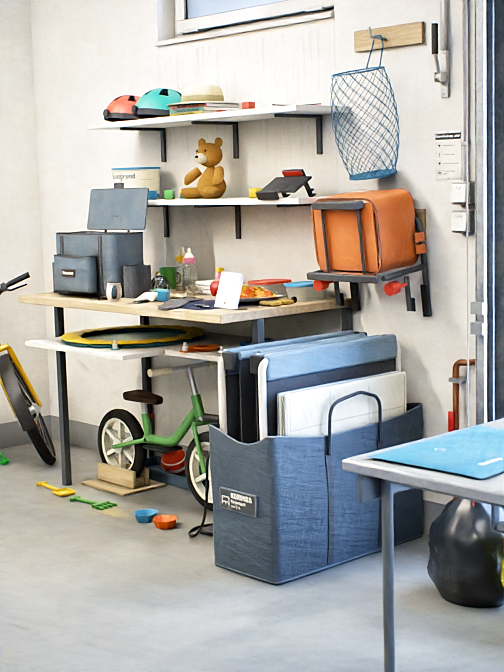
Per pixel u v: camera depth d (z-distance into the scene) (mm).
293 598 3489
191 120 4384
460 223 3769
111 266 4426
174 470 4885
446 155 3843
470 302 3677
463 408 3904
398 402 3928
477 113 3622
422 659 3021
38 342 4634
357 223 3807
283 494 3576
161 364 5085
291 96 4338
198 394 4443
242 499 3642
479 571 3320
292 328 4463
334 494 3715
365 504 3820
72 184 5436
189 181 4511
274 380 3629
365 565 3771
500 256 3727
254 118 4364
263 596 3513
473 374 3859
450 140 3825
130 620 3348
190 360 4935
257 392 3663
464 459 2128
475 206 3661
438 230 3903
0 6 5434
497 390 3791
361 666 2988
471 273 3822
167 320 5022
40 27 5493
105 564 3851
